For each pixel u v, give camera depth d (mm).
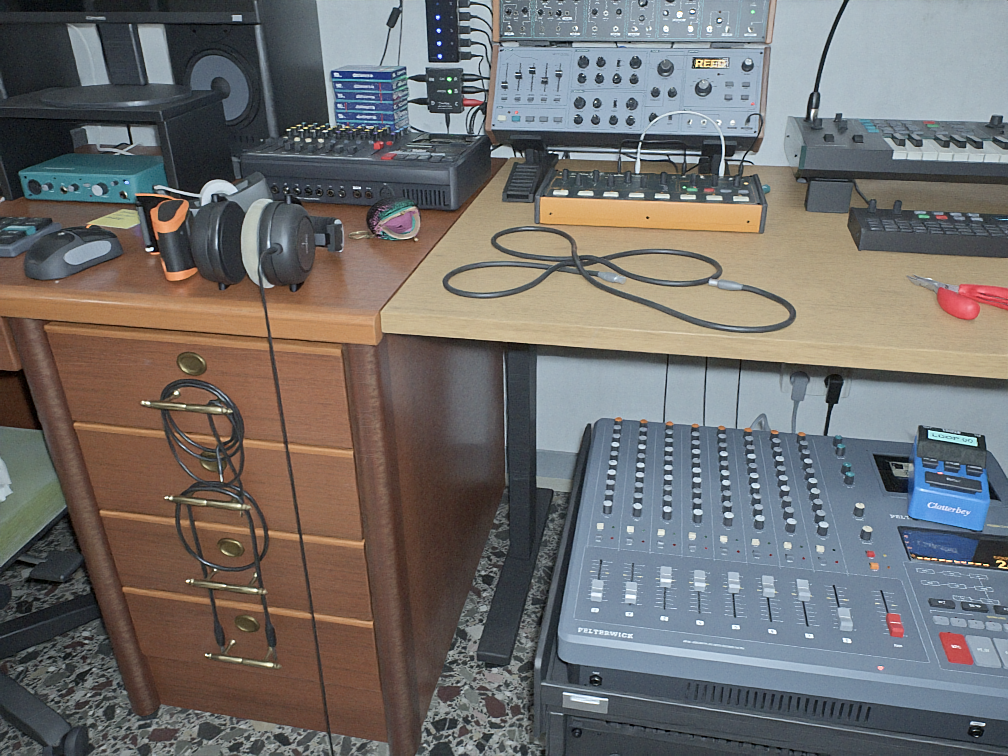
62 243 1044
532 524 1637
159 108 1244
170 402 1027
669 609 842
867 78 1442
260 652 1255
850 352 843
